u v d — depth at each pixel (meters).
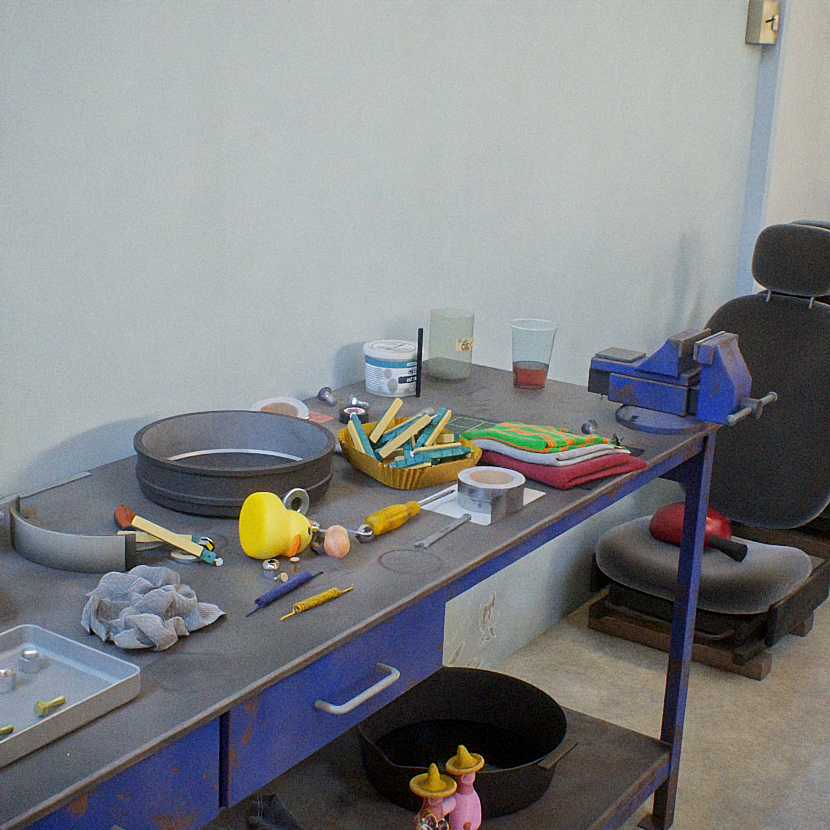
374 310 2.673
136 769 1.340
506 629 3.429
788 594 3.422
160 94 2.085
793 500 3.647
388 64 2.555
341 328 2.593
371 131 2.551
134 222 2.092
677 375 2.389
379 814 2.450
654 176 3.639
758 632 3.472
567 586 3.687
